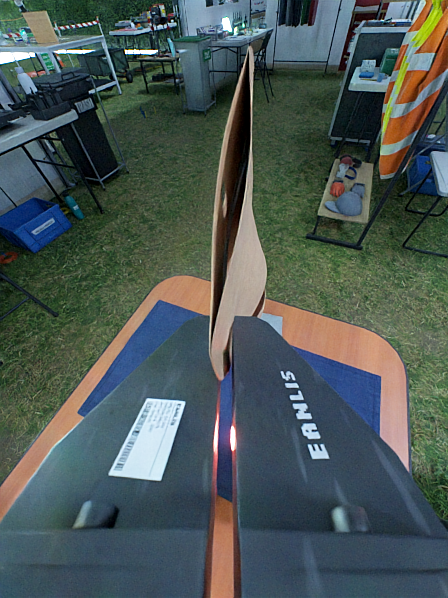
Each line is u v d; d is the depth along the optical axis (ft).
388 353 1.498
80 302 4.858
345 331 1.605
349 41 14.766
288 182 7.550
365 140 8.279
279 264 5.344
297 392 0.197
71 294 5.062
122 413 0.176
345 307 4.565
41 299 5.013
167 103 13.365
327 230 6.005
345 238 5.789
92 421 0.169
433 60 3.151
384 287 4.775
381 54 6.636
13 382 3.938
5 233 5.731
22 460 1.230
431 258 5.259
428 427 3.294
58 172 7.579
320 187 7.283
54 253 5.846
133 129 11.163
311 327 1.635
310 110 11.754
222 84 15.161
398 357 1.480
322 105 12.106
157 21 12.007
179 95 14.519
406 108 3.558
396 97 3.923
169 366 0.224
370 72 6.041
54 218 6.067
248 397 0.191
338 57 15.878
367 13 13.682
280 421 0.171
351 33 14.487
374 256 5.372
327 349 1.532
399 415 1.283
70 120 5.066
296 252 5.560
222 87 15.164
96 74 15.302
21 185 6.784
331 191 5.770
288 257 5.470
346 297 4.708
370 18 13.777
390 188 4.275
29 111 4.716
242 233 0.237
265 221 6.333
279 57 17.021
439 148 7.788
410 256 5.312
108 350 1.594
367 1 13.365
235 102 0.236
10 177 6.494
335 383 1.395
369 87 5.711
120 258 5.693
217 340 0.194
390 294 4.707
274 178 7.745
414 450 3.141
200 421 0.170
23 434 3.456
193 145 9.583
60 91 5.739
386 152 4.028
